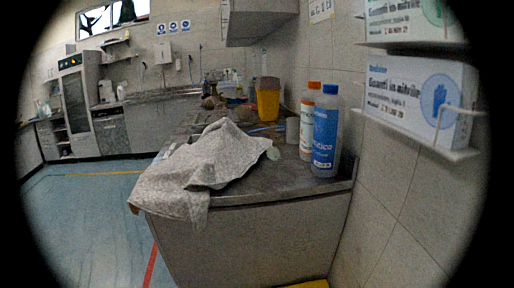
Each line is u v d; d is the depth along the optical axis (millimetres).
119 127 2699
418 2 192
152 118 2717
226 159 620
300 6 809
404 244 350
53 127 2504
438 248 253
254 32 1403
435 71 202
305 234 616
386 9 264
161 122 2757
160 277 1126
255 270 652
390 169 415
